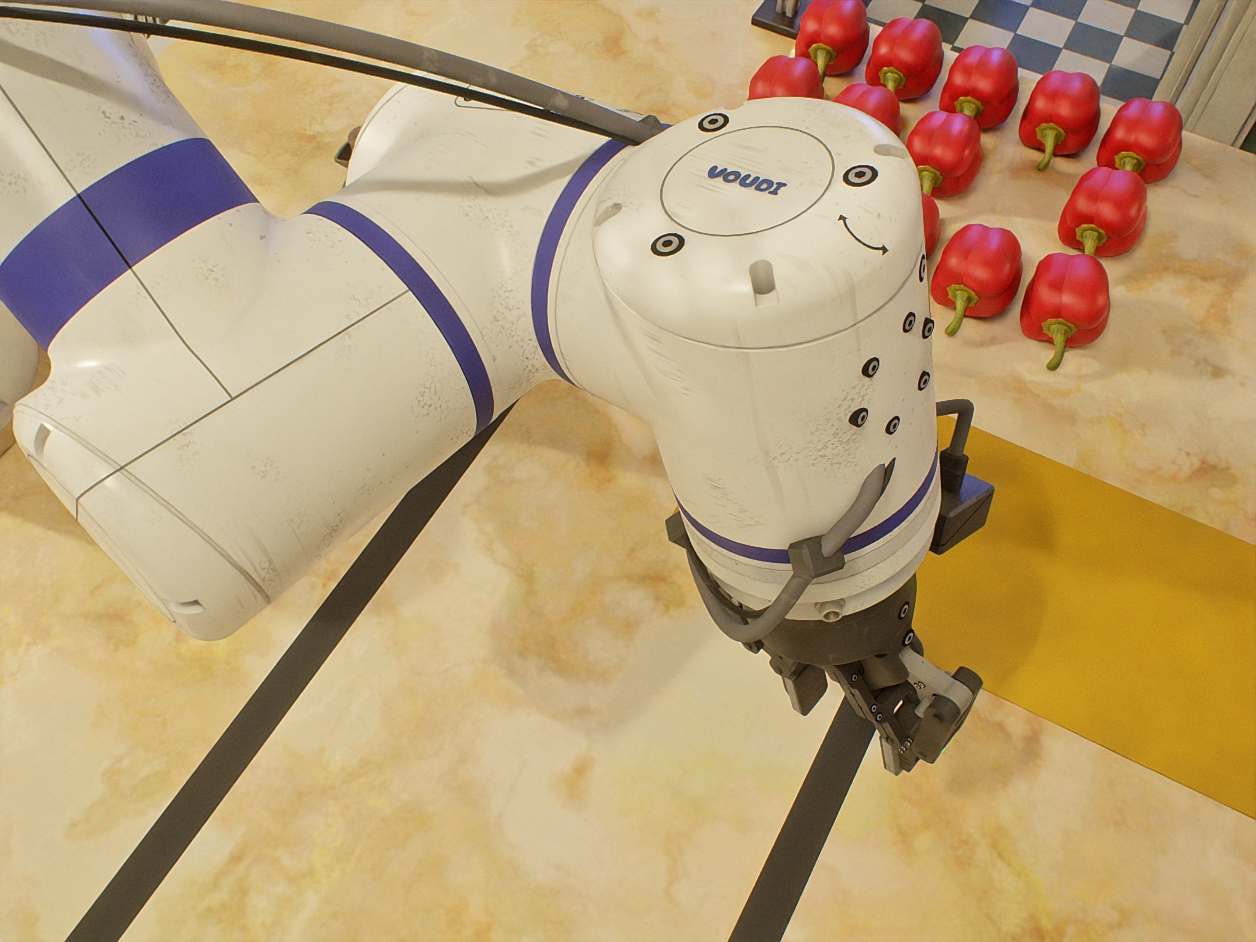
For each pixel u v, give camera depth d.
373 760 0.844
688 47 1.277
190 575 0.349
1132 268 1.113
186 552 0.347
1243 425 1.017
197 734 0.852
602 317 0.375
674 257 0.332
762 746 0.855
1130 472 0.988
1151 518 0.961
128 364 0.357
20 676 0.874
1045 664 0.890
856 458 0.372
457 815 0.824
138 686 0.872
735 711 0.869
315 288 0.374
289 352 0.364
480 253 0.394
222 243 0.367
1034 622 0.908
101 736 0.851
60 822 0.817
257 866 0.803
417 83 0.327
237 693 0.870
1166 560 0.940
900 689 0.534
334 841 0.813
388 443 0.383
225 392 0.354
